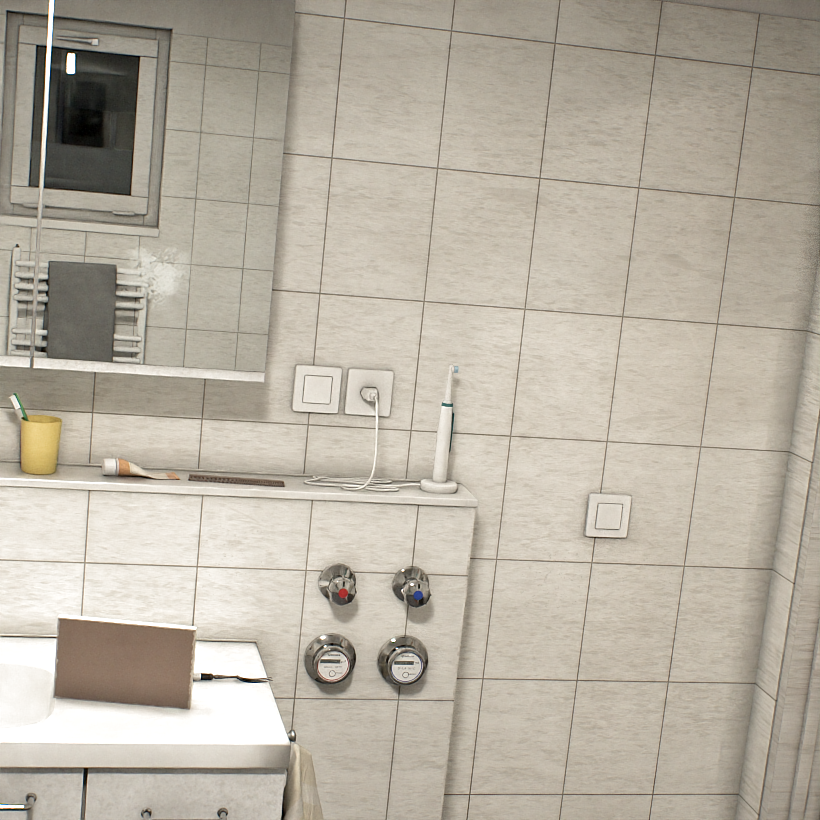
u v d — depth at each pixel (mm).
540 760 3086
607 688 3087
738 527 3078
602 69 2828
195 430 2798
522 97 2806
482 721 3041
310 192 2757
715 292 2965
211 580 2737
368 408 2852
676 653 3105
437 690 2876
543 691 3057
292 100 2717
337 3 2700
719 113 2894
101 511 2669
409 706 2870
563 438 2958
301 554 2764
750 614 3124
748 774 3163
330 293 2802
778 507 3088
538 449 2951
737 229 2949
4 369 2702
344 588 2724
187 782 2325
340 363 2832
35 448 2648
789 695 3036
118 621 2402
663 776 3155
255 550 2744
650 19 2829
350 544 2780
